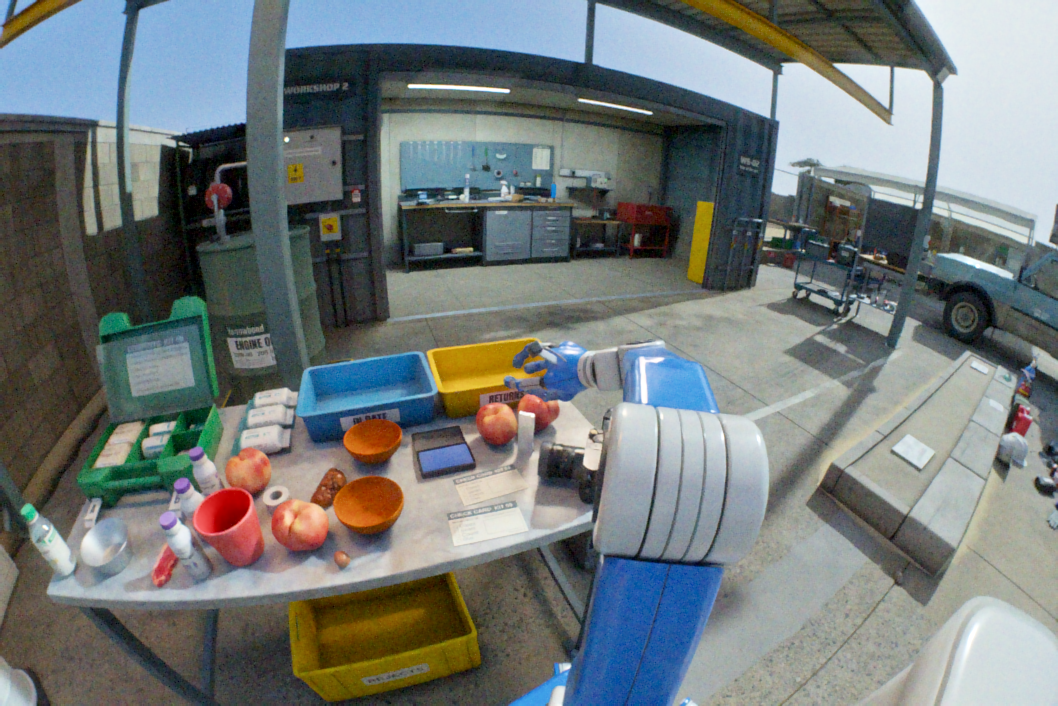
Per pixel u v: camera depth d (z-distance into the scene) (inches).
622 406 9.26
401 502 23.51
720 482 7.55
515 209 208.04
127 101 66.50
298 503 21.02
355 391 38.61
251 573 18.36
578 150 234.38
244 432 28.14
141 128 91.27
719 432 8.28
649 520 7.74
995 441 64.40
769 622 42.60
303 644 31.59
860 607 41.66
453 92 175.36
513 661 39.17
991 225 269.60
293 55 87.97
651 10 128.42
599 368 23.44
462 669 36.77
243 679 29.05
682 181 252.51
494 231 208.34
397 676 32.35
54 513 35.48
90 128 59.68
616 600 8.29
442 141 198.92
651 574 8.11
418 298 160.55
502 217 206.94
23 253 39.97
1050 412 86.58
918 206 355.27
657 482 7.74
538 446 33.16
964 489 51.67
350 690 30.37
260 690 28.64
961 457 60.80
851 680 31.62
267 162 36.24
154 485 21.70
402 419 33.52
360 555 21.50
